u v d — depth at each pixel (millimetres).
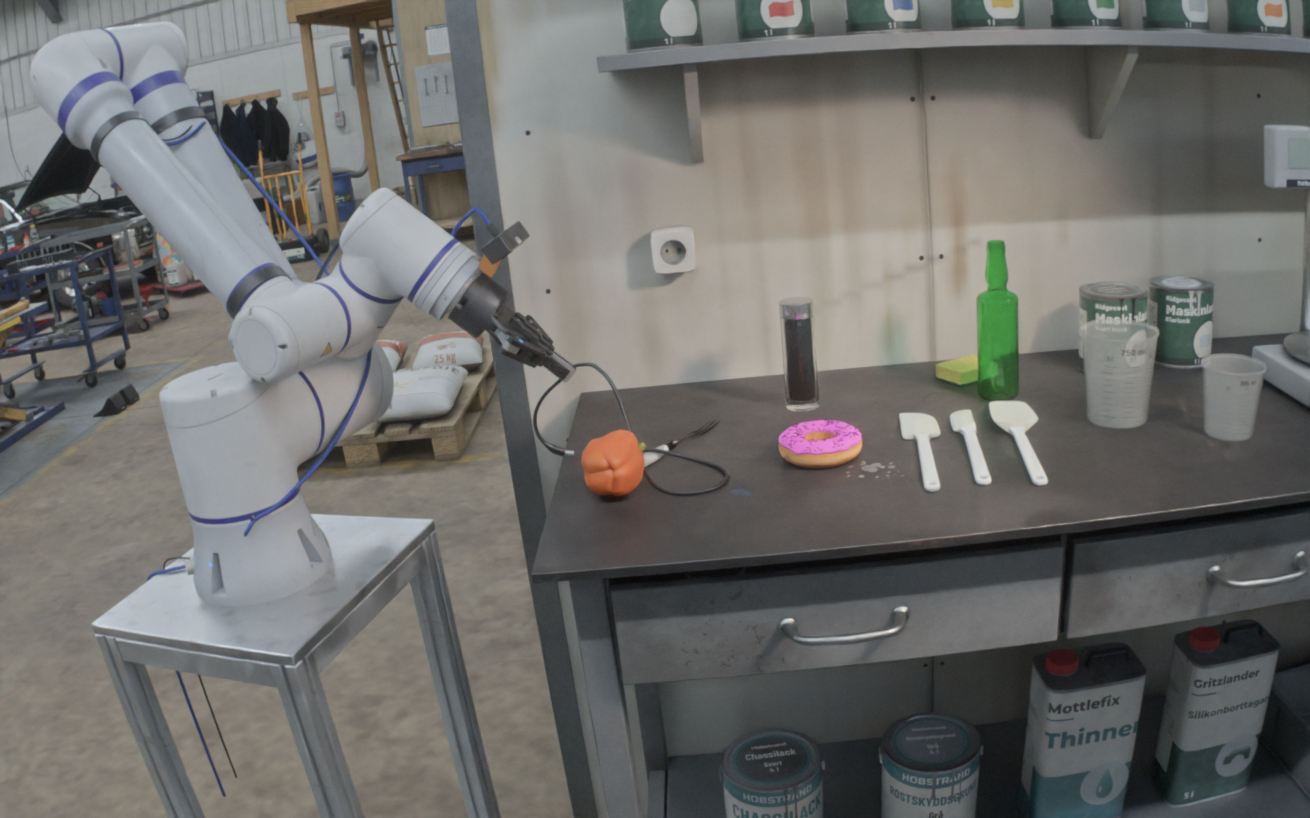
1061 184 1533
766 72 1488
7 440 4900
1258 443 1181
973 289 1595
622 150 1532
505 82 1498
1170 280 1500
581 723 1882
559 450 1381
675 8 1320
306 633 1191
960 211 1553
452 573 3094
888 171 1535
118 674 1273
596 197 1557
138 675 1288
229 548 1262
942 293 1598
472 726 1590
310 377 1353
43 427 5196
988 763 1730
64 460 4572
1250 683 1440
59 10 12566
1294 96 1462
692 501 1215
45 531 3712
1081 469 1177
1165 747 1545
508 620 2793
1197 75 1462
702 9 1457
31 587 3219
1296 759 1511
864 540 1073
